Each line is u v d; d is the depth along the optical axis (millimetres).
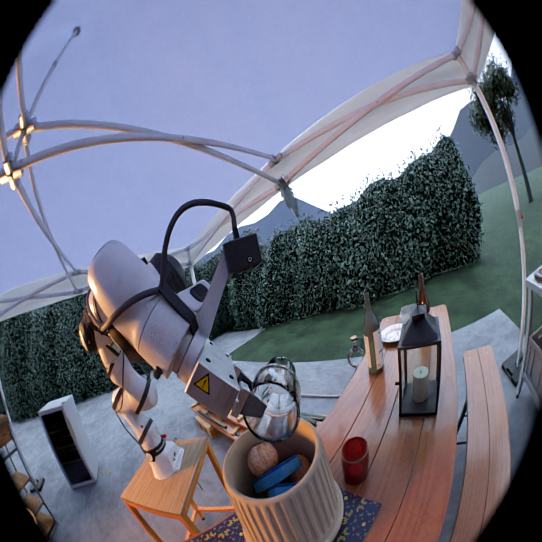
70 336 2998
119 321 167
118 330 177
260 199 1681
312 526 150
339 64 764
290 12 510
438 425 231
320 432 502
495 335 544
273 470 248
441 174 2250
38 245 723
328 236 4331
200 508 729
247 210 1872
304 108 1109
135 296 166
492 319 691
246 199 1846
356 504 215
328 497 183
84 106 580
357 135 1044
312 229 4595
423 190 2558
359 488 253
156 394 599
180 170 1489
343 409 551
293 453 332
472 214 1637
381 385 545
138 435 505
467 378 397
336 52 694
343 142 1128
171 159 1357
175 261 318
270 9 500
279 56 759
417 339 339
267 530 149
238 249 221
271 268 5906
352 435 422
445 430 200
